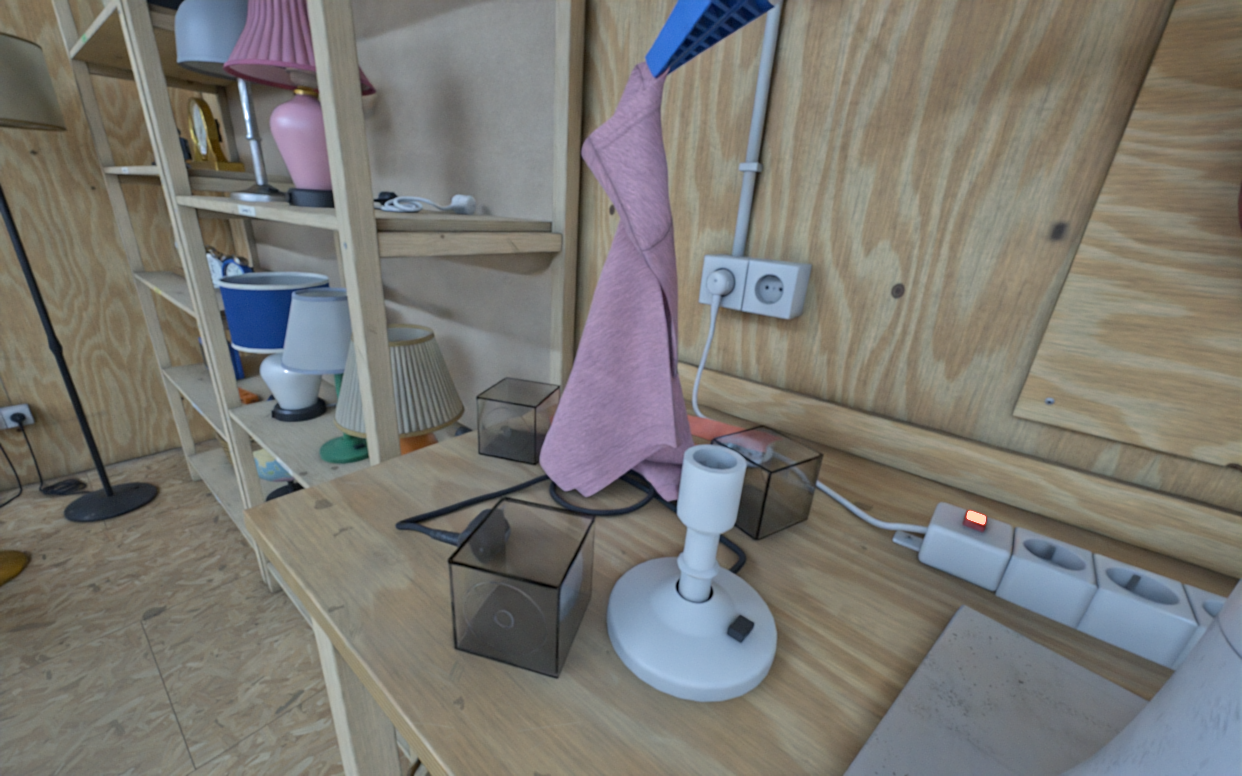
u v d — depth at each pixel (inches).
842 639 14.32
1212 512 17.90
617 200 16.41
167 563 63.30
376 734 22.58
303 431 46.93
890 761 10.69
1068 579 15.04
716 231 28.47
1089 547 19.25
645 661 12.60
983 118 19.88
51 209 71.28
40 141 68.81
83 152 72.07
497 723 11.44
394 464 22.17
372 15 43.37
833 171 23.83
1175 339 17.66
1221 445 17.57
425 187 44.58
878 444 24.80
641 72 16.47
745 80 25.41
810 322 26.29
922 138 21.31
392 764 23.92
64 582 59.37
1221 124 15.87
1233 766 6.72
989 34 19.18
